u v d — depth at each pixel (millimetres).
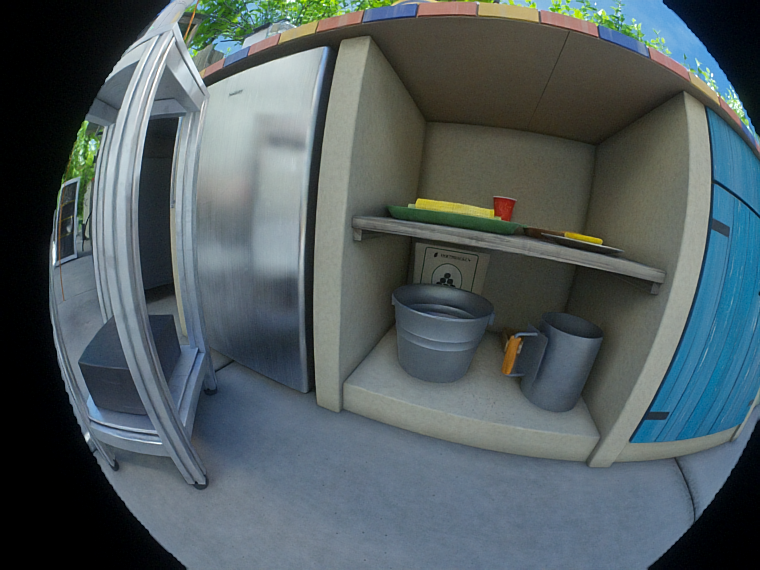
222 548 191
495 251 935
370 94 456
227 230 545
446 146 896
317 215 490
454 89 603
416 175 896
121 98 198
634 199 506
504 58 415
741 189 236
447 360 611
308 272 531
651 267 381
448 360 611
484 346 868
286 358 575
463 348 608
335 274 508
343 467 448
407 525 342
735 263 277
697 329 333
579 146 773
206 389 527
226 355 654
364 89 430
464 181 909
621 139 561
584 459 476
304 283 524
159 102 306
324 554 259
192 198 424
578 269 840
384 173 617
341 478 421
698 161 277
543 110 615
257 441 455
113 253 175
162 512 177
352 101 423
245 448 427
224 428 456
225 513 266
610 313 571
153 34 93
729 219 268
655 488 333
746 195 231
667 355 367
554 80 447
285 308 540
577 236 504
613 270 399
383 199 646
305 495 365
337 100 429
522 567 247
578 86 437
